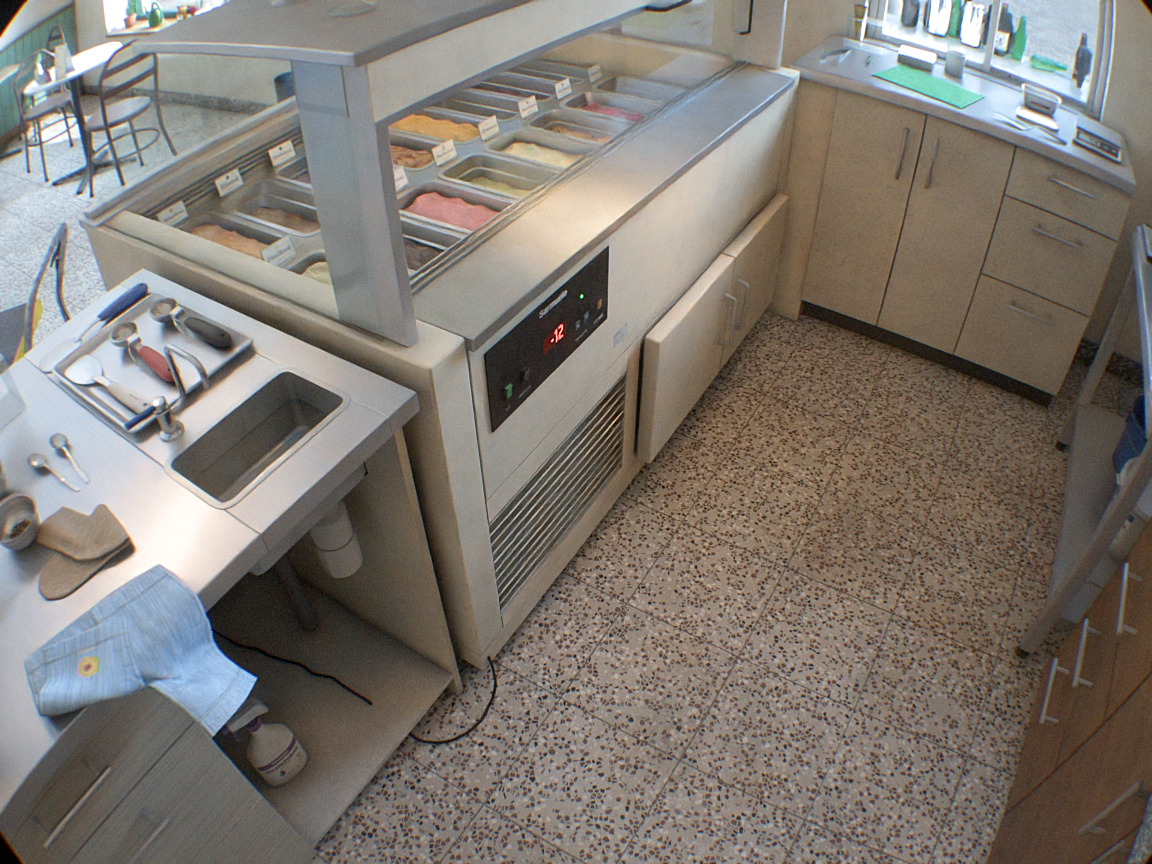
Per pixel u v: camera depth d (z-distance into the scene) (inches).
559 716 66.20
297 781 56.84
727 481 86.40
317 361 44.61
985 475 87.07
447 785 61.25
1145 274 63.16
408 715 61.76
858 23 90.59
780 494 85.03
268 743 53.05
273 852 46.90
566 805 60.25
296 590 63.19
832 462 88.56
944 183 84.11
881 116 83.40
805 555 78.98
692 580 76.82
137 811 33.52
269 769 54.08
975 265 88.03
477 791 60.97
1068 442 88.46
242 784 41.60
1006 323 90.05
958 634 71.50
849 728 64.87
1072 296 82.61
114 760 31.32
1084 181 73.52
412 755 63.10
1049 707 56.03
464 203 66.85
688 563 78.33
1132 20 68.07
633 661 70.25
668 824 59.03
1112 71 76.15
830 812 59.22
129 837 33.20
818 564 78.13
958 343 95.66
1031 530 80.84
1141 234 64.65
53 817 27.55
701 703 67.12
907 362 102.22
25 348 56.55
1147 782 29.51
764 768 62.46
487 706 66.21
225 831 41.23
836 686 68.01
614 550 79.48
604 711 66.59
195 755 36.98
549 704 67.03
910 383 99.03
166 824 33.56
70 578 32.59
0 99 173.26
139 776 33.22
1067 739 47.64
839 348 104.06
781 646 71.25
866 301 99.72
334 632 67.30
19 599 31.52
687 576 77.17
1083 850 33.29
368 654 65.83
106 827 31.39
